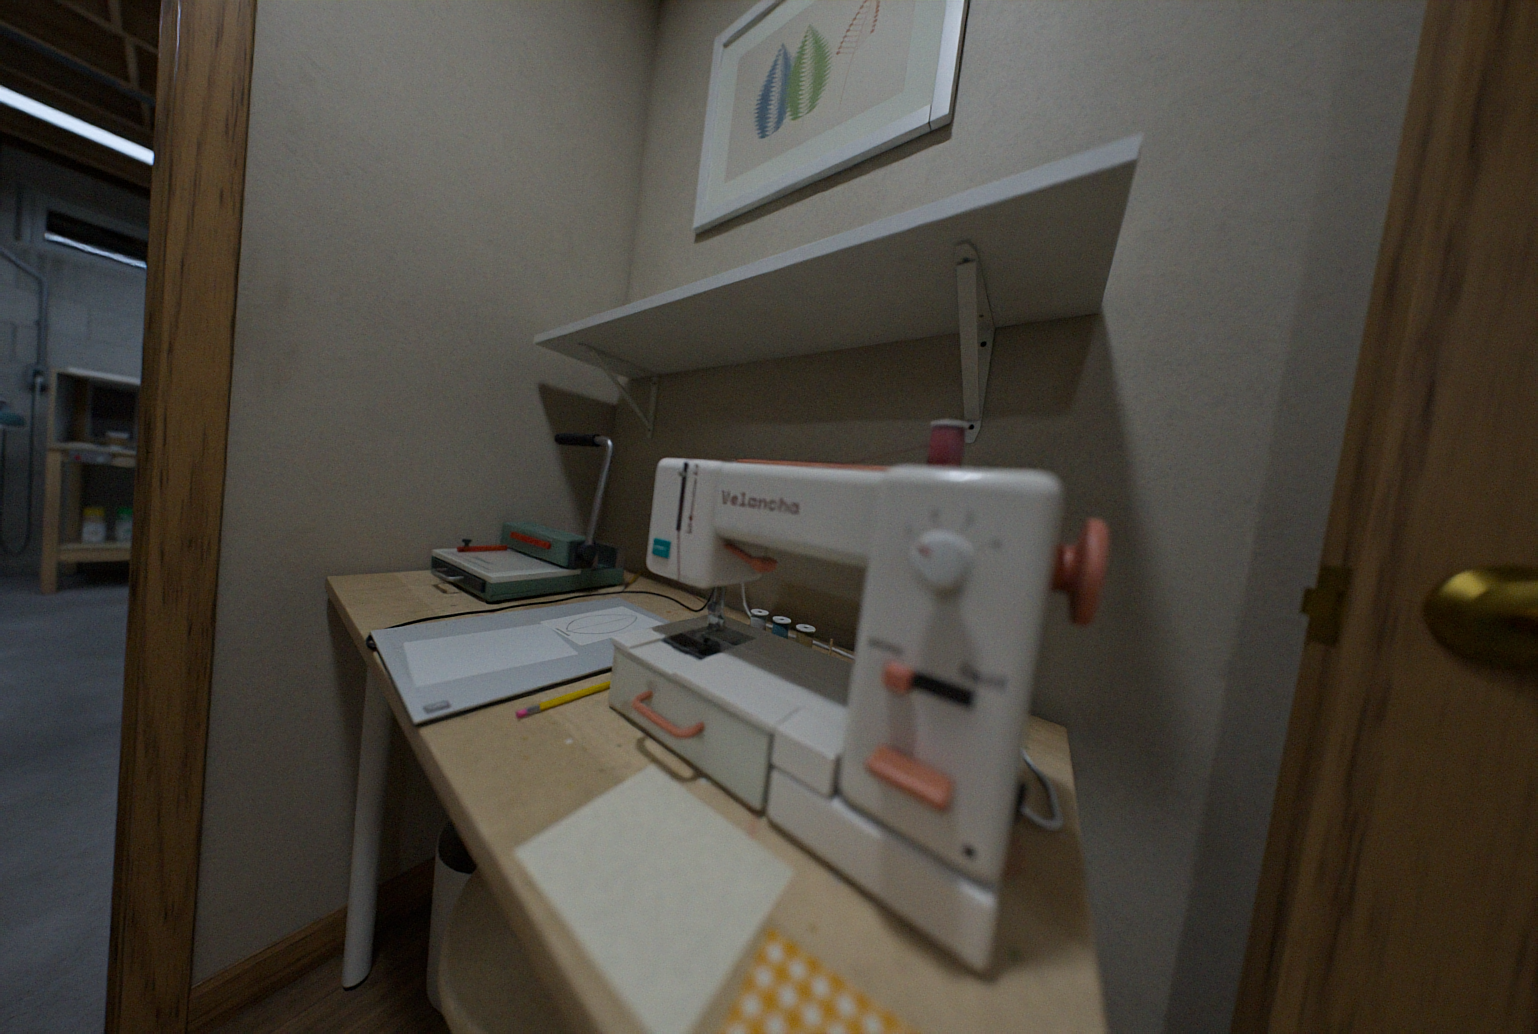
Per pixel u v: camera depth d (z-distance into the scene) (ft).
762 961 0.615
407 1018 2.193
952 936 0.639
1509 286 0.772
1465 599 0.774
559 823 0.813
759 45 2.608
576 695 1.267
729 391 2.689
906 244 1.284
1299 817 0.903
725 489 1.106
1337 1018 0.853
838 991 0.589
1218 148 1.365
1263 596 1.266
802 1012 0.559
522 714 1.141
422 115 2.278
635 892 0.694
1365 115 1.186
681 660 1.156
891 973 0.622
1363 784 0.843
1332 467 1.196
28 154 6.939
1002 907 0.753
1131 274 1.487
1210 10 1.390
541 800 0.865
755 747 0.894
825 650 1.990
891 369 2.023
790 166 2.418
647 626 1.939
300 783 2.228
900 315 1.742
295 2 1.881
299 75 1.917
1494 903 0.765
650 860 0.757
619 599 2.327
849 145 2.146
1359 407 0.907
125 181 7.974
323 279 2.058
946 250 1.289
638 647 1.209
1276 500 1.258
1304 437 1.230
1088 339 1.555
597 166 3.107
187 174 1.690
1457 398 0.797
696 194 2.971
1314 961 0.870
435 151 2.342
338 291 2.107
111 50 5.261
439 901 2.224
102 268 7.590
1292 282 1.256
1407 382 0.827
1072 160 0.978
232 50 1.738
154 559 1.745
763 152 2.550
